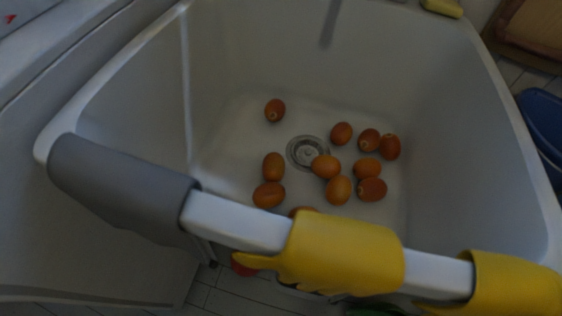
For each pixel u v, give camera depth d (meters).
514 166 0.246
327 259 0.160
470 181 0.324
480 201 0.292
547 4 0.375
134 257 0.474
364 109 0.643
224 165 0.563
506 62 0.508
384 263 0.158
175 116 0.431
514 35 0.425
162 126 0.400
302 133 0.629
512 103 0.284
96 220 0.348
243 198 0.520
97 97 0.261
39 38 0.219
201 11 0.425
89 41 0.261
